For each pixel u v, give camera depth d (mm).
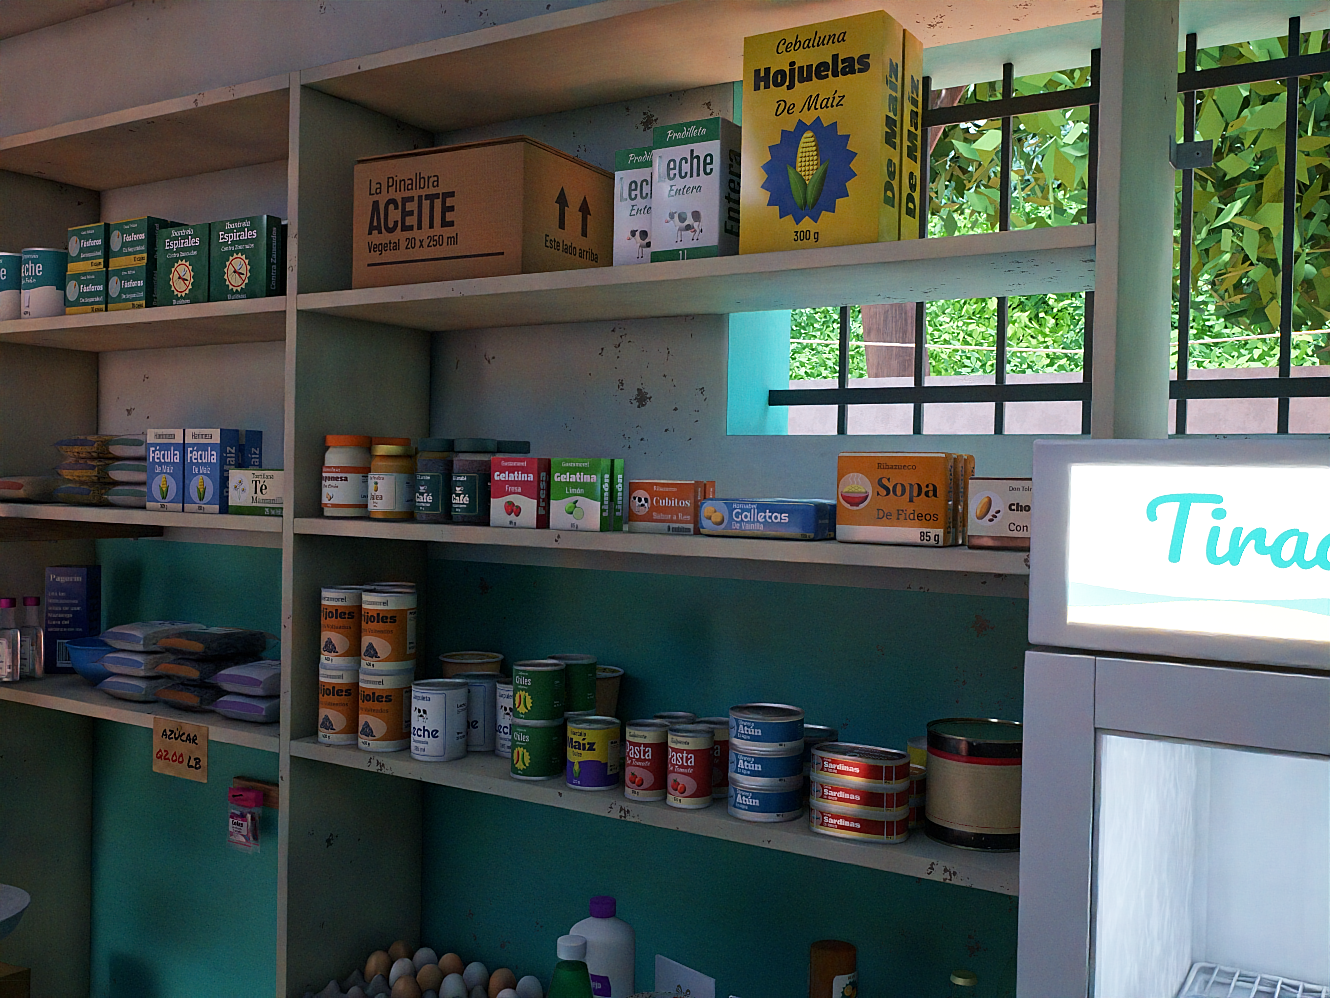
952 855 1289
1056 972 885
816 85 1357
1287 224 1473
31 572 2370
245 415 2250
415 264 1683
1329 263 3817
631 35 1542
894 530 1311
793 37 1372
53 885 2425
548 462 1593
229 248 1867
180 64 2343
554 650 1882
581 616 1856
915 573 1577
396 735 1723
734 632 1718
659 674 1783
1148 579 854
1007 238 1232
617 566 1820
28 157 2209
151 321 1946
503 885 1935
